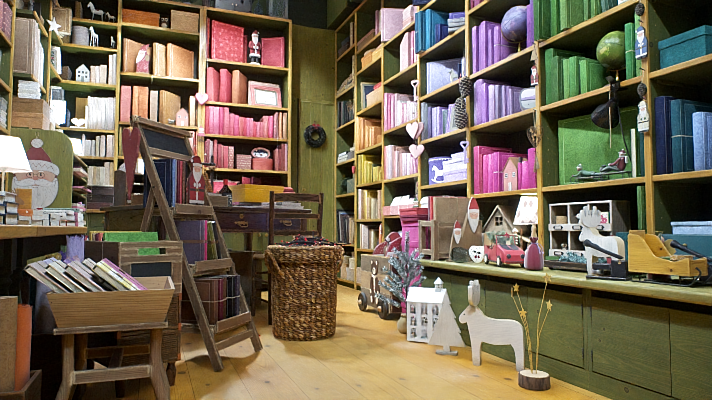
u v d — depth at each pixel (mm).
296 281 2870
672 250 1975
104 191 4607
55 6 4198
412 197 4559
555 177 2808
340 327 3268
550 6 2767
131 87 5159
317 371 2261
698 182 2195
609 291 1870
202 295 2356
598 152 2565
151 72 5237
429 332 2799
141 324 1511
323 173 5896
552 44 2761
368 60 5122
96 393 1957
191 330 2340
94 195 4572
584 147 2630
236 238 5023
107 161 4915
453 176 3606
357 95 5362
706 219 2245
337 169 5912
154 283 1903
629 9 2320
